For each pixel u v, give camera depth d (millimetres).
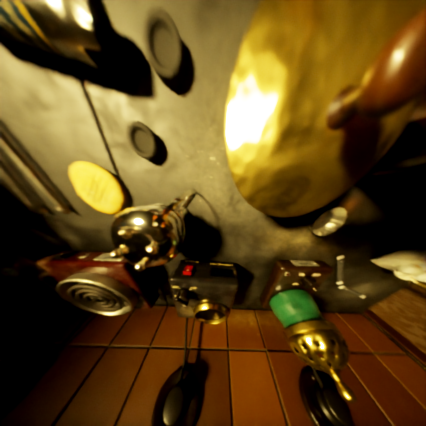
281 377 215
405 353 268
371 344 276
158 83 101
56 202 151
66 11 66
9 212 170
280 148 64
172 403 159
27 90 103
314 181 73
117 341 247
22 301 306
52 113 111
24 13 68
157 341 251
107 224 181
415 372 237
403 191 151
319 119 55
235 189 150
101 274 176
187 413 168
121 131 119
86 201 149
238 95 60
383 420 181
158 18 78
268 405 186
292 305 199
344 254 215
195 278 170
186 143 124
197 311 194
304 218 174
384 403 197
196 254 216
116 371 207
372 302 317
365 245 203
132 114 112
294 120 56
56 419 162
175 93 104
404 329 336
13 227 184
